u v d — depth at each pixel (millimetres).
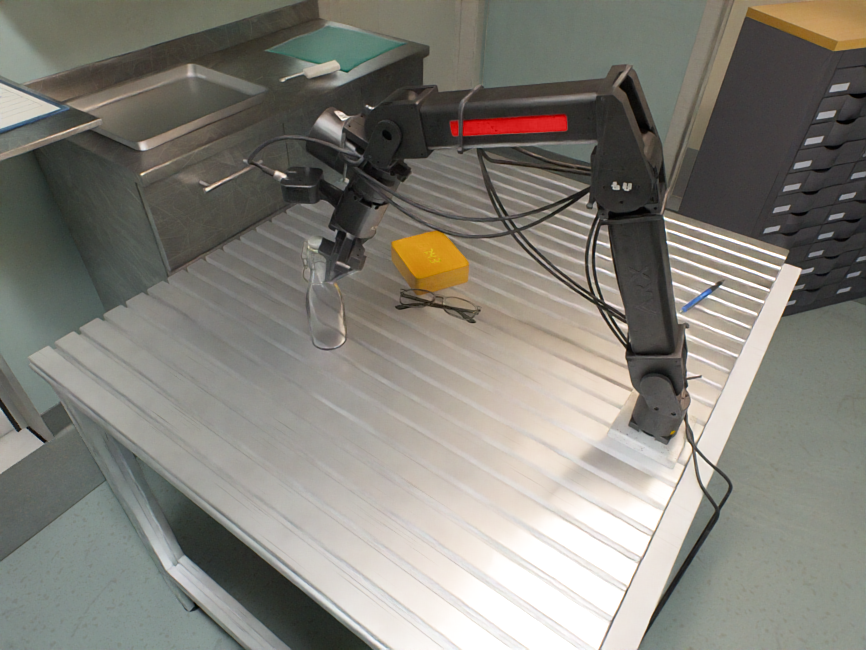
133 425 813
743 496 1716
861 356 2151
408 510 726
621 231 628
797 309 2298
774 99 1743
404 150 664
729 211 1985
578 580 667
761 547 1602
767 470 1783
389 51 1783
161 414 828
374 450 790
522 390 873
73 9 1414
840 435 1886
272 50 1762
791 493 1727
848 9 1754
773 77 1732
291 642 1403
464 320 985
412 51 1787
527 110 587
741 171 1906
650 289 657
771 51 1722
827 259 2136
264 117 1419
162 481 1715
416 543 695
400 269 1069
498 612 639
